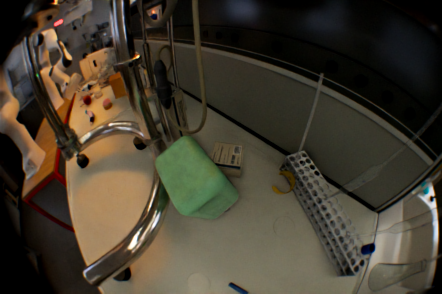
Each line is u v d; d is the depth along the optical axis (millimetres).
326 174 430
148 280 177
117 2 126
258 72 422
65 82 456
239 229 315
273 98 436
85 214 235
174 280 196
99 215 254
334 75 281
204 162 225
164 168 228
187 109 665
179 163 229
